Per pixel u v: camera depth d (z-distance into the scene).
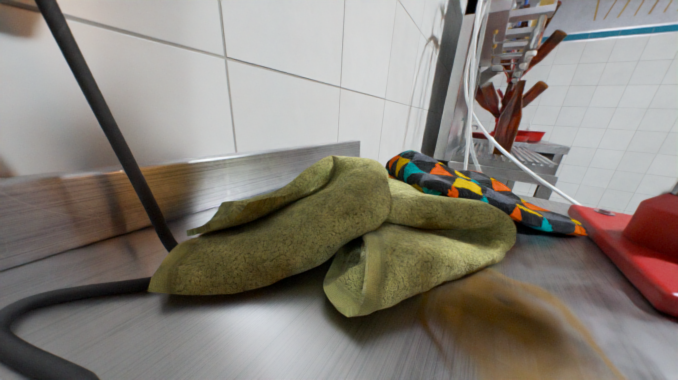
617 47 1.996
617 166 2.189
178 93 0.181
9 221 0.117
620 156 2.161
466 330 0.102
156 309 0.103
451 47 0.996
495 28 0.844
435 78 0.885
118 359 0.082
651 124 2.008
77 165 0.144
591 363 0.092
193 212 0.197
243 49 0.217
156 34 0.161
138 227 0.165
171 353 0.085
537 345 0.097
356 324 0.102
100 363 0.081
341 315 0.107
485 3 0.666
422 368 0.086
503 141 1.480
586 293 0.131
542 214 0.207
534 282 0.138
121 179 0.151
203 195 0.200
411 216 0.153
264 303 0.110
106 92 0.147
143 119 0.166
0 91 0.116
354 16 0.351
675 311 0.116
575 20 2.086
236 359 0.085
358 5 0.353
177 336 0.092
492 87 2.551
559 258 0.166
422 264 0.115
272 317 0.103
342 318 0.105
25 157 0.127
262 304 0.110
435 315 0.110
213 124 0.210
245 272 0.113
